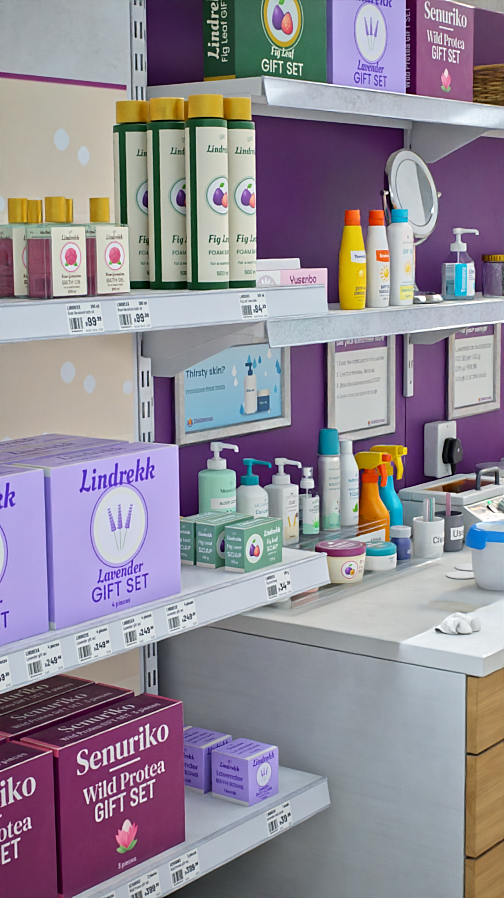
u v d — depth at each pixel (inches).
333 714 92.41
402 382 126.20
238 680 96.65
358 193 118.74
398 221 109.75
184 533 86.43
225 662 97.12
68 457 74.72
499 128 114.66
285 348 111.71
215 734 90.55
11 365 86.82
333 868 93.84
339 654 91.59
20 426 87.76
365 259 105.78
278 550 86.74
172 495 78.62
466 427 135.58
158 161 81.23
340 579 101.65
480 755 87.16
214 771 87.82
